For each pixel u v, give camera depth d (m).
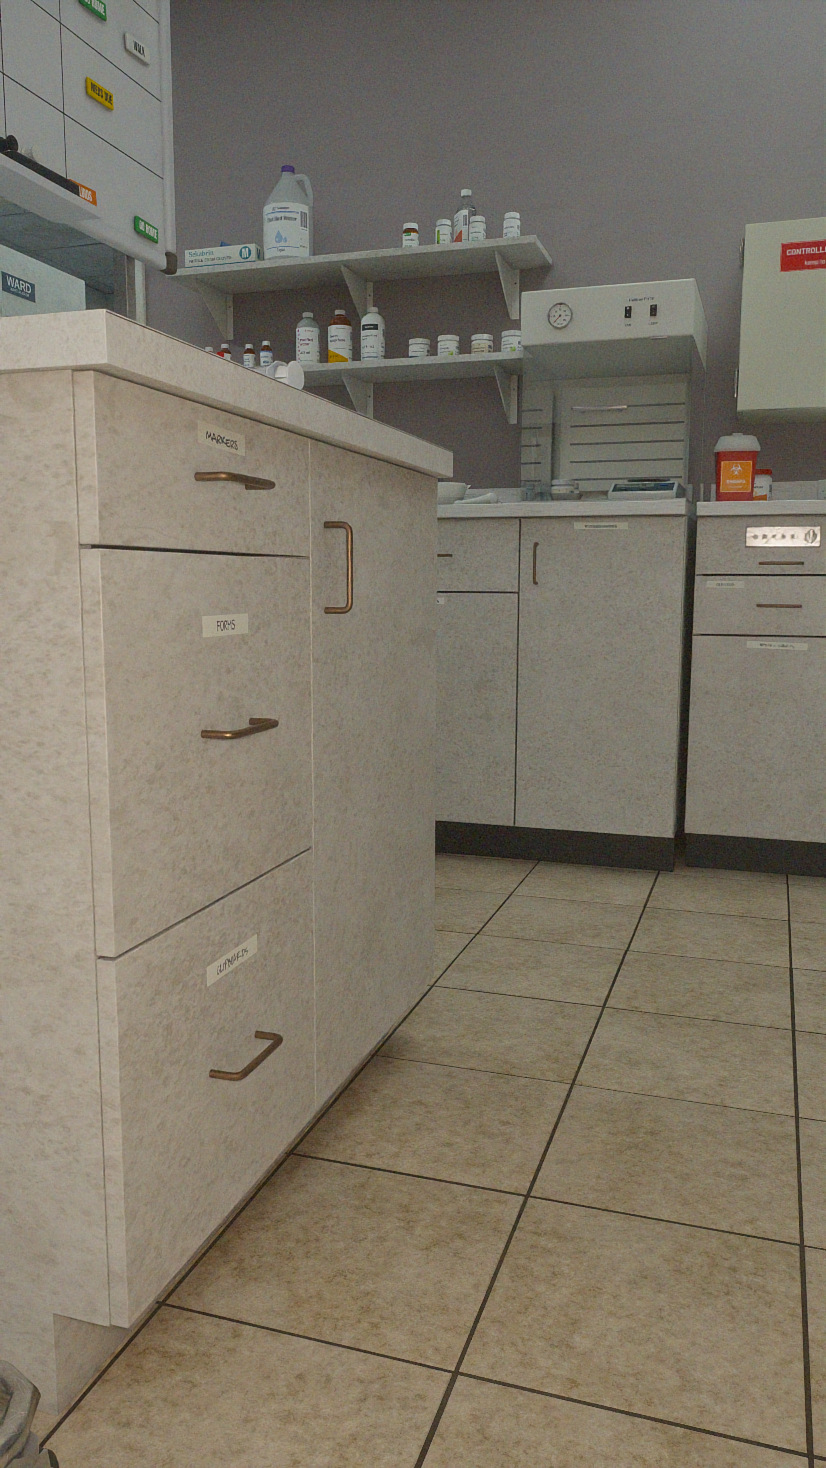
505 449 3.300
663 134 3.043
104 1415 0.960
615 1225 1.247
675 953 2.165
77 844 0.867
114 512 0.842
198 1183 1.025
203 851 1.003
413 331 3.338
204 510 0.974
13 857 0.888
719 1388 0.995
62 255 6.929
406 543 1.508
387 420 3.402
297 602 1.173
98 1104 0.896
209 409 0.973
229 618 1.027
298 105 3.353
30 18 1.366
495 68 3.158
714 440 3.112
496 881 2.682
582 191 3.130
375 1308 1.102
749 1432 0.944
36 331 0.804
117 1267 0.915
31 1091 0.916
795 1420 0.957
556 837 2.857
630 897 2.550
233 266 3.235
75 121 1.460
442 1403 0.977
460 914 2.414
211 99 3.437
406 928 1.594
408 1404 0.974
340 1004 1.354
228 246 3.281
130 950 0.900
